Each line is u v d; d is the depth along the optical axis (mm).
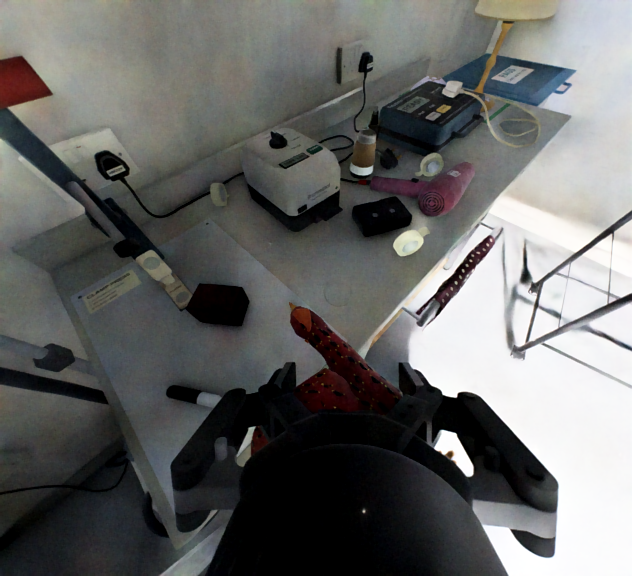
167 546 911
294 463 62
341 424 111
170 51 459
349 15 669
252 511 55
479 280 1533
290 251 522
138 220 571
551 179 1502
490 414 112
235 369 371
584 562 859
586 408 1124
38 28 348
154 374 370
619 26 1037
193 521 89
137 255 454
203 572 871
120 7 389
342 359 171
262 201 566
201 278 469
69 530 942
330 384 166
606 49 1093
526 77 1089
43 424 735
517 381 1197
